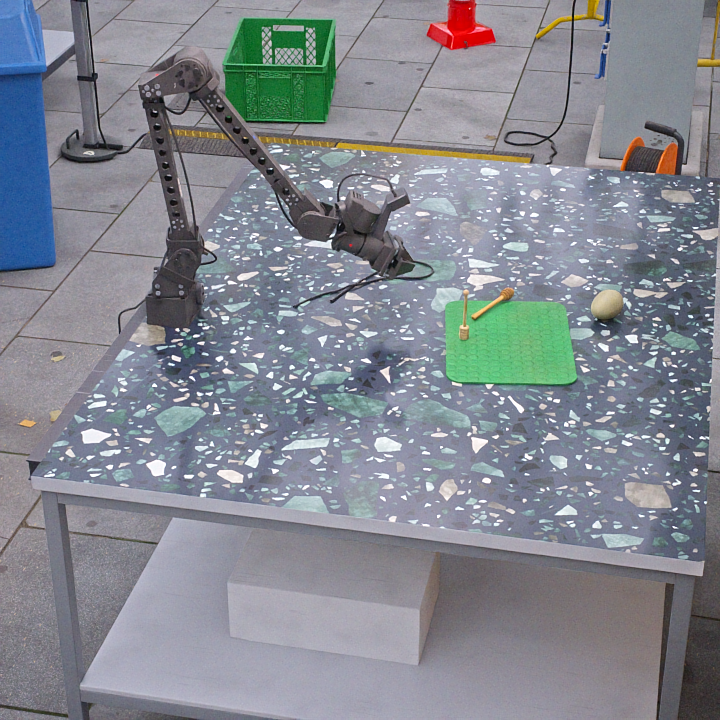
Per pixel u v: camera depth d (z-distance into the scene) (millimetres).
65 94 6420
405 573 3014
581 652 3020
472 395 2936
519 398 2926
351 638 2990
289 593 2969
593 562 2542
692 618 3460
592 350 3086
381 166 3920
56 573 2819
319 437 2809
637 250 3485
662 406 2899
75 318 4709
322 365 3038
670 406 2899
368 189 3793
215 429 2834
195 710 2912
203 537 3352
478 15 7346
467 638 3057
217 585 3206
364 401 2918
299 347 3102
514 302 3259
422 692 2922
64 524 2778
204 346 3107
